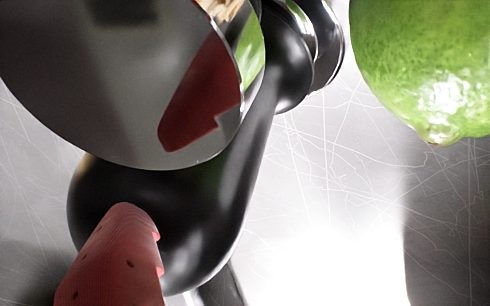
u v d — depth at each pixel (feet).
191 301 1.317
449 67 0.632
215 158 0.703
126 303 0.472
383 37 0.653
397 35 0.643
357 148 0.992
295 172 1.052
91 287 0.482
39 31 0.541
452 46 0.626
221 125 0.542
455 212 1.005
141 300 0.485
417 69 0.642
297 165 1.043
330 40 0.851
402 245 1.073
